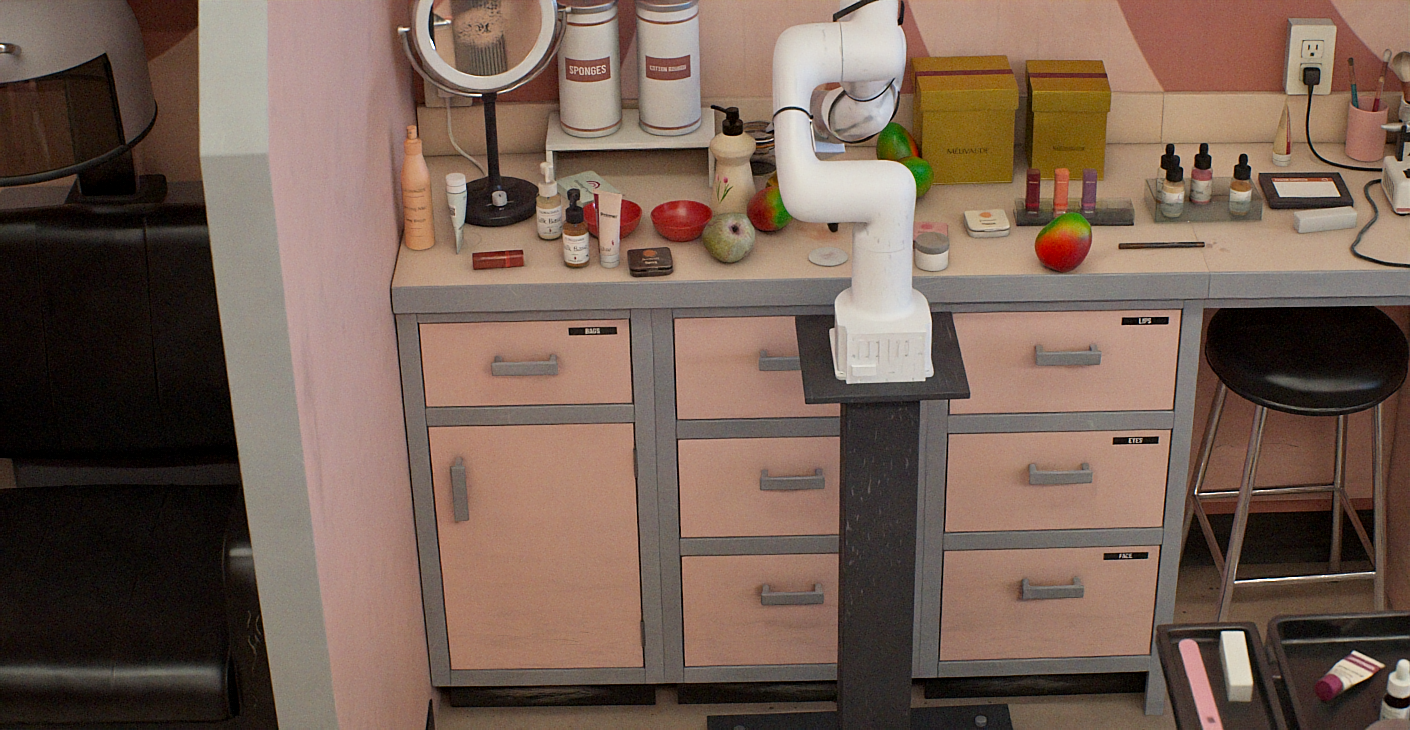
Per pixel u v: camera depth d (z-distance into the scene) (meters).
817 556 3.782
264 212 2.591
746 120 3.856
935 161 3.740
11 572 3.560
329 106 2.983
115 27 3.186
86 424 3.739
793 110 3.208
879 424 3.342
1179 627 2.688
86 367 3.688
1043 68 3.762
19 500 3.736
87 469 3.934
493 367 3.567
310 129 2.840
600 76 3.693
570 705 4.001
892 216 3.193
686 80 3.702
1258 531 4.276
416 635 3.735
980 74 3.725
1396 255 3.546
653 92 3.709
